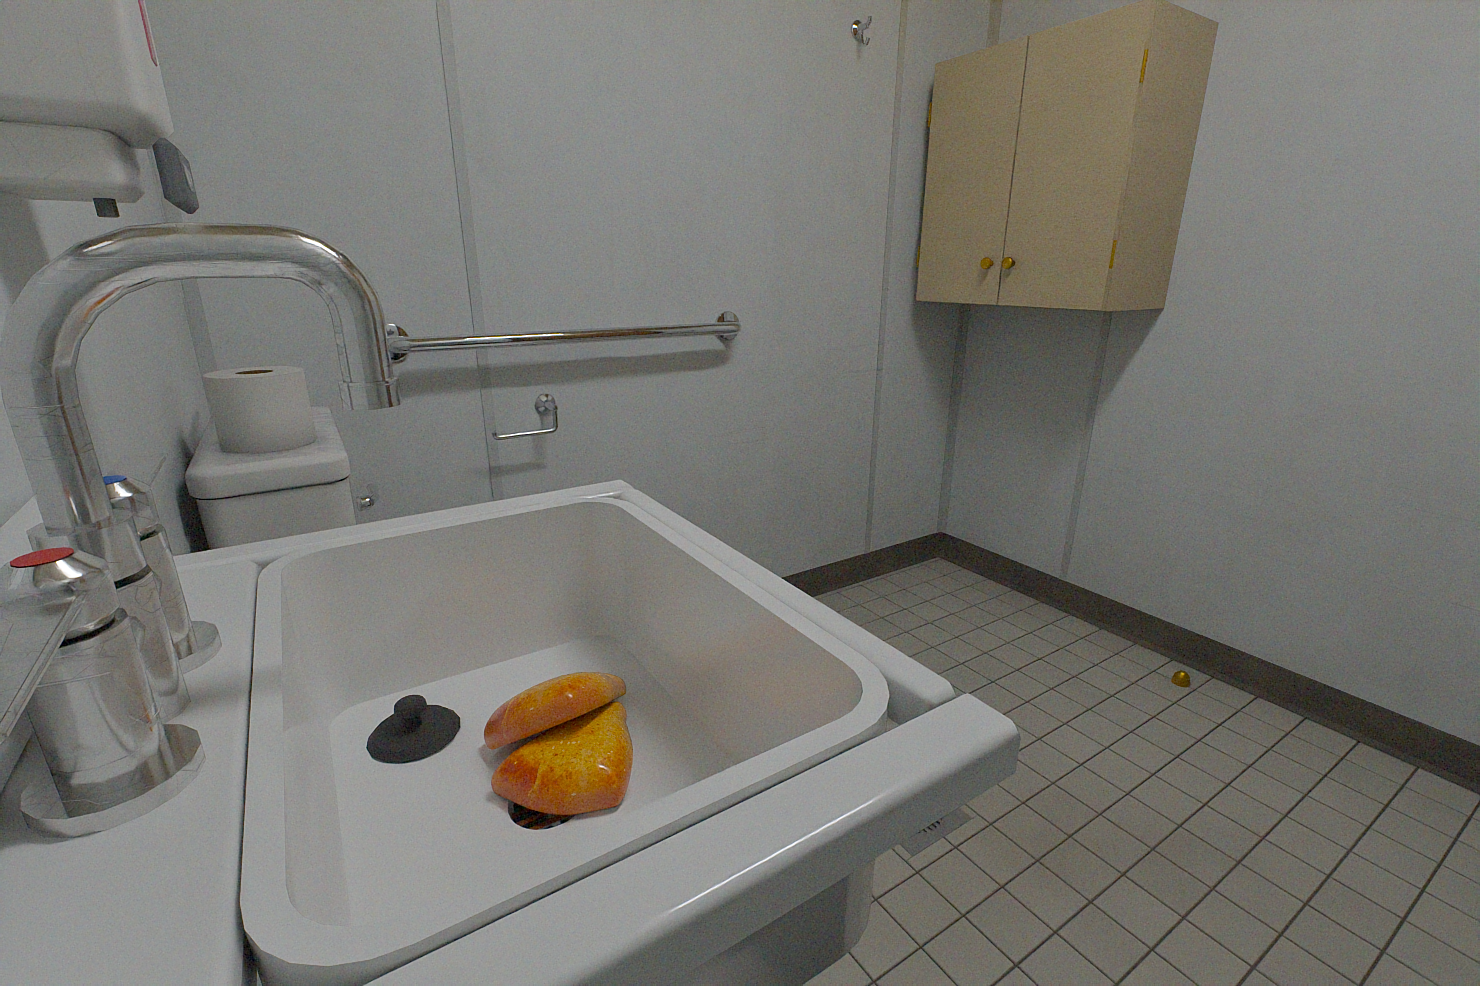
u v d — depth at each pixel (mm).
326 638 483
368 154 1291
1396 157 1370
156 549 317
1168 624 1908
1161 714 1673
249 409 858
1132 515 1947
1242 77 1560
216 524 823
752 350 1887
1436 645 1444
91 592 228
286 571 444
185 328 1151
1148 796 1412
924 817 266
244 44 1155
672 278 1699
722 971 278
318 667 479
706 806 247
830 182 1880
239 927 206
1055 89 1631
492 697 523
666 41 1537
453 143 1360
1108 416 1957
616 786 413
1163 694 1752
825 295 1974
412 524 516
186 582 420
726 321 1798
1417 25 1314
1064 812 1370
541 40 1399
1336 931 1122
